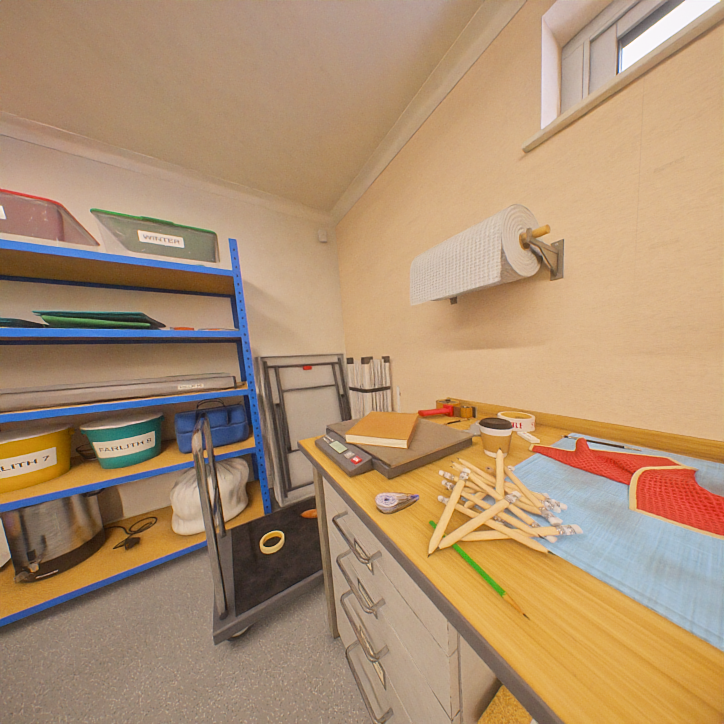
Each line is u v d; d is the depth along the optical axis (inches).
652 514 12.33
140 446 37.92
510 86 27.37
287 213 60.35
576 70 26.11
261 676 24.98
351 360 52.75
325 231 64.62
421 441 20.85
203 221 51.27
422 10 26.83
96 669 26.16
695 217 18.14
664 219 19.37
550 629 7.67
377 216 50.93
